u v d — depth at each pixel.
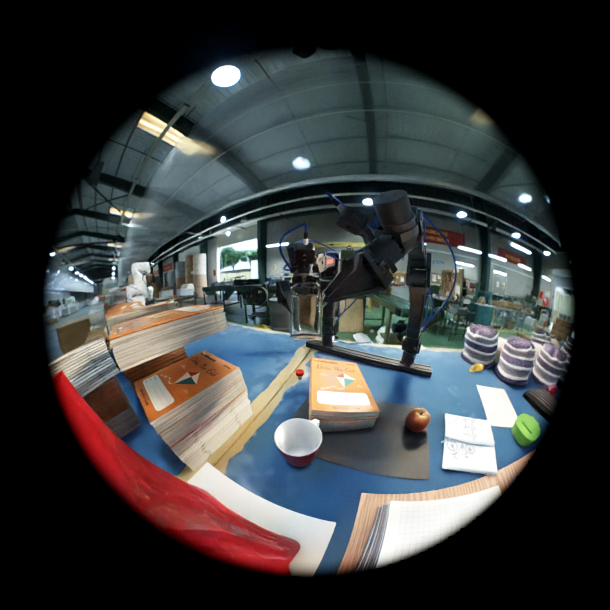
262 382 0.522
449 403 0.319
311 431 0.257
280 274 8.024
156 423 0.126
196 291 8.824
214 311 0.283
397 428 0.293
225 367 0.324
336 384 0.395
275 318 2.684
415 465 0.172
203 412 0.219
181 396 0.201
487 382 0.323
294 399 0.445
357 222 0.211
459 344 2.138
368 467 0.202
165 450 0.162
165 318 0.199
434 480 0.115
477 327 0.493
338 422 0.307
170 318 0.196
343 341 0.905
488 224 2.474
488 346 0.401
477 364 0.416
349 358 0.693
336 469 0.210
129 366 0.113
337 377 0.429
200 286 8.865
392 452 0.226
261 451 0.251
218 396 0.263
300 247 0.312
